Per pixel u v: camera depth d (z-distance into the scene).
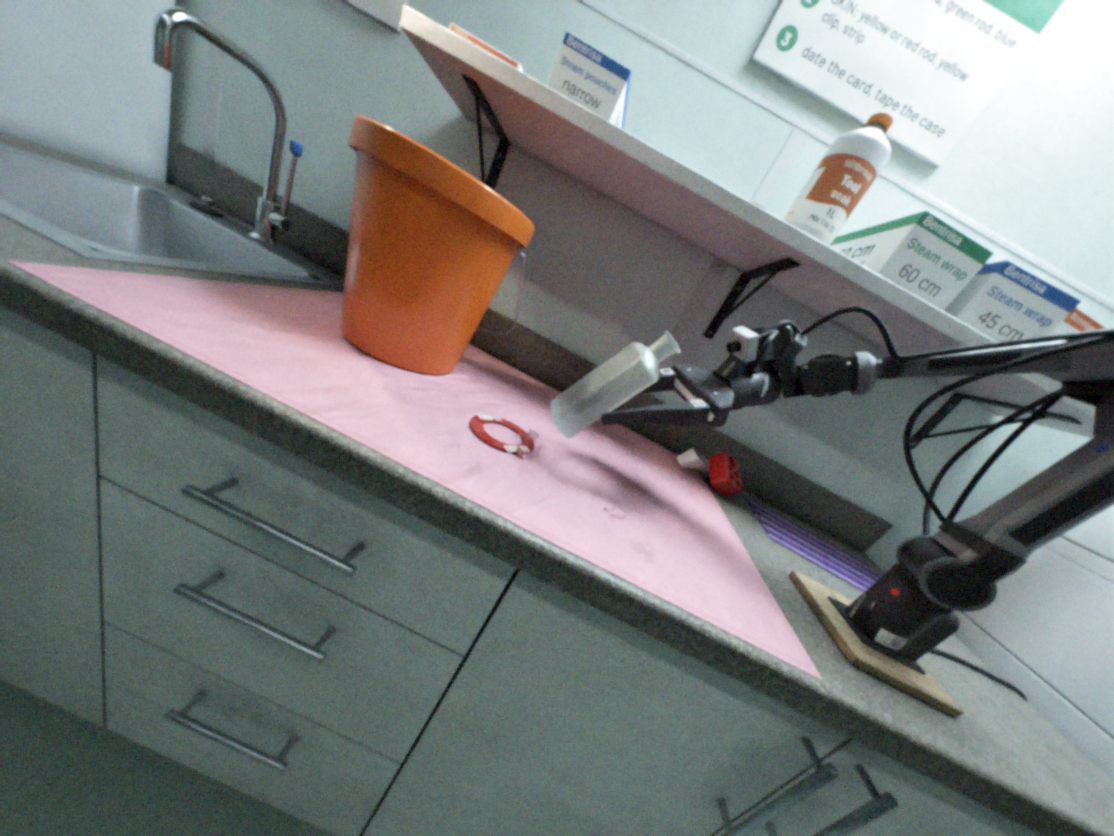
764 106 0.668
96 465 0.408
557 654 0.406
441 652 0.432
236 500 0.395
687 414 0.437
